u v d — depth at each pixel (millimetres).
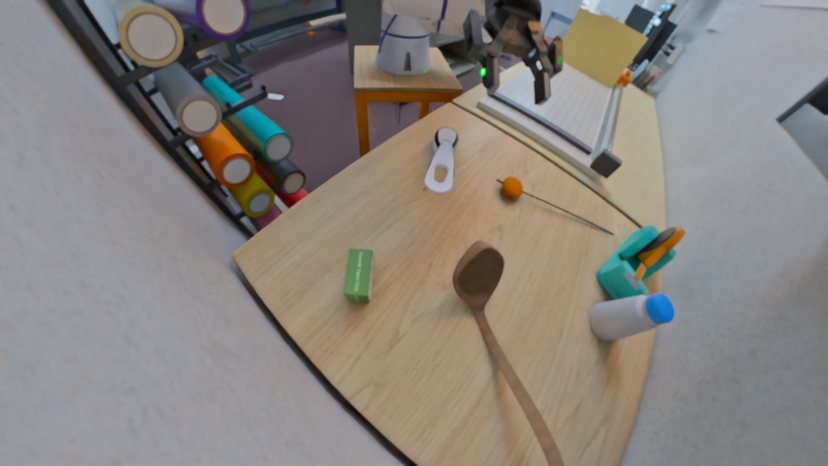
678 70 745
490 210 393
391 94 660
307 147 1702
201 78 957
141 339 82
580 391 249
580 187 447
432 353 272
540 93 243
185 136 442
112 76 261
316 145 1718
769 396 104
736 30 393
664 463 155
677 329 260
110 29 620
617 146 560
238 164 528
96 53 223
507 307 308
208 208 479
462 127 511
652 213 433
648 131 657
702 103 475
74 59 167
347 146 1730
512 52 246
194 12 270
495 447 216
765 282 163
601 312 284
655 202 455
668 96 743
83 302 63
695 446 139
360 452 176
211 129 434
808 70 159
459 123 518
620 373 259
